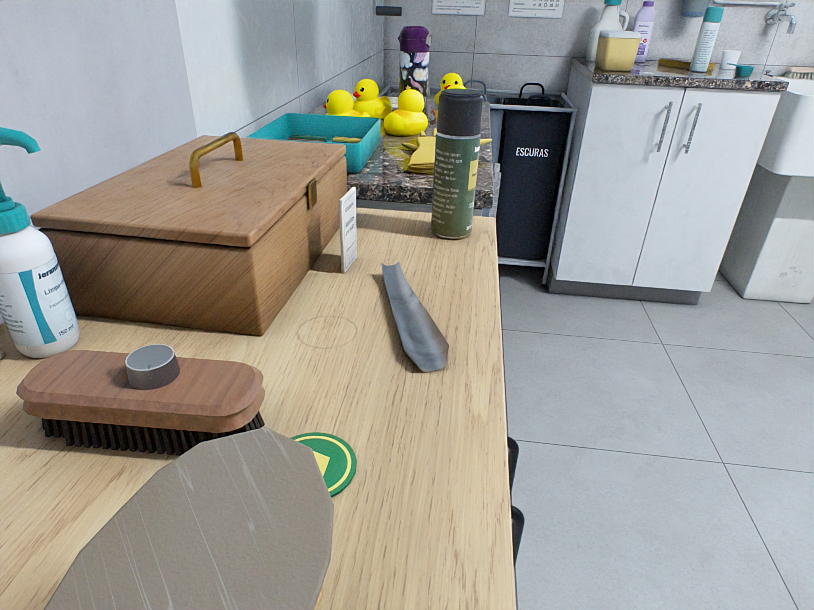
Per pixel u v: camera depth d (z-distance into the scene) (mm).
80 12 560
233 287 462
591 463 1499
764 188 2254
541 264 2355
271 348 470
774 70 2226
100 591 198
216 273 458
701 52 1910
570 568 1222
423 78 1194
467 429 389
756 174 2326
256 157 634
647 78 1814
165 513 218
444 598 280
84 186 589
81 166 582
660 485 1437
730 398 1760
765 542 1294
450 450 371
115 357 378
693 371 1883
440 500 334
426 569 294
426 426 390
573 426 1626
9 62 481
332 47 1536
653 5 2168
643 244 2120
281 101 1167
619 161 1974
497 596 282
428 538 310
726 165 1933
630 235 2107
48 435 371
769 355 1981
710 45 1894
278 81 1139
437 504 331
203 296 473
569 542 1280
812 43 2163
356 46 1835
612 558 1246
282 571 210
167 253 456
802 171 1905
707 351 1993
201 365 372
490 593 283
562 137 2107
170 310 486
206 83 836
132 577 202
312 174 582
